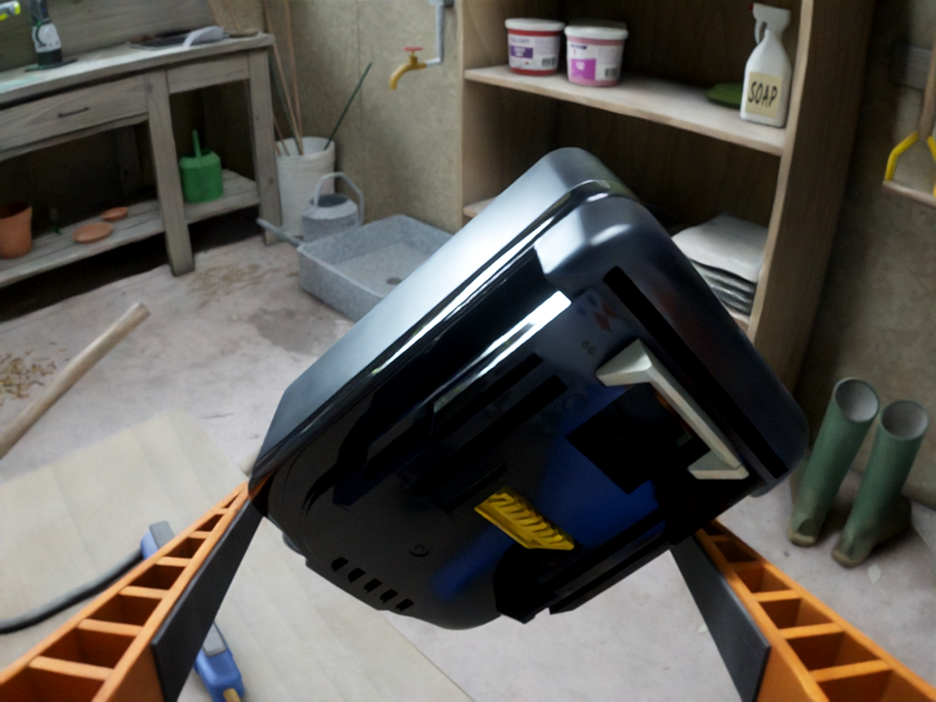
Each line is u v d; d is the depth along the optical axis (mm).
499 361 123
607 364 125
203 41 2454
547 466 135
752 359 127
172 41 2712
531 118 2037
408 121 2660
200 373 2168
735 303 1482
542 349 122
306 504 154
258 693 455
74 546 563
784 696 97
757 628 110
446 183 2625
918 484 1617
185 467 661
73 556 553
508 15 1818
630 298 118
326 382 162
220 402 2039
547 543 150
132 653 99
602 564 150
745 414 132
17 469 1744
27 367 2182
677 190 1888
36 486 625
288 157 2887
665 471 138
